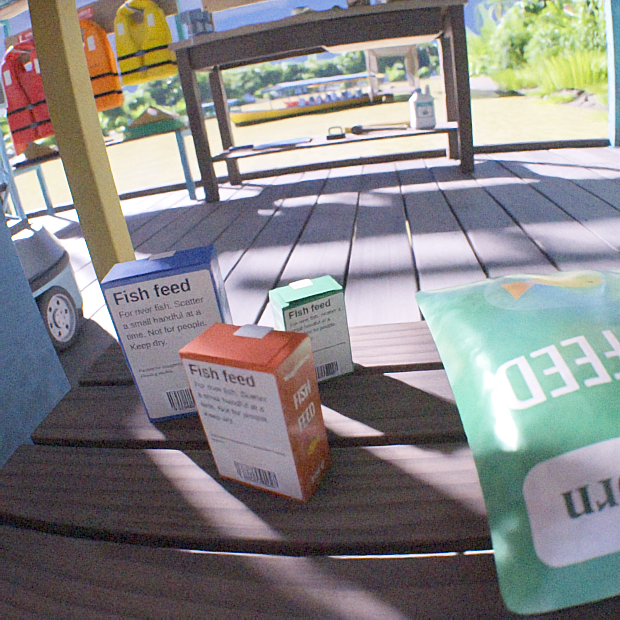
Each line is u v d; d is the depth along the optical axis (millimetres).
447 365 380
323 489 347
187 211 2462
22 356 650
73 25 480
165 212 2534
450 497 321
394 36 2086
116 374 550
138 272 394
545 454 244
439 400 423
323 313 445
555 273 438
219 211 2325
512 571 208
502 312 371
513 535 223
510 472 251
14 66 2644
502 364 316
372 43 2218
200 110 2358
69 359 1093
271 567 290
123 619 259
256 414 312
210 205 2504
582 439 241
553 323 326
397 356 500
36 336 685
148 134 2627
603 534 202
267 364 289
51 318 1086
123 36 2494
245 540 315
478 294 421
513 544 219
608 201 1633
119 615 262
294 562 291
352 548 305
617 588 186
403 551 301
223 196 2680
